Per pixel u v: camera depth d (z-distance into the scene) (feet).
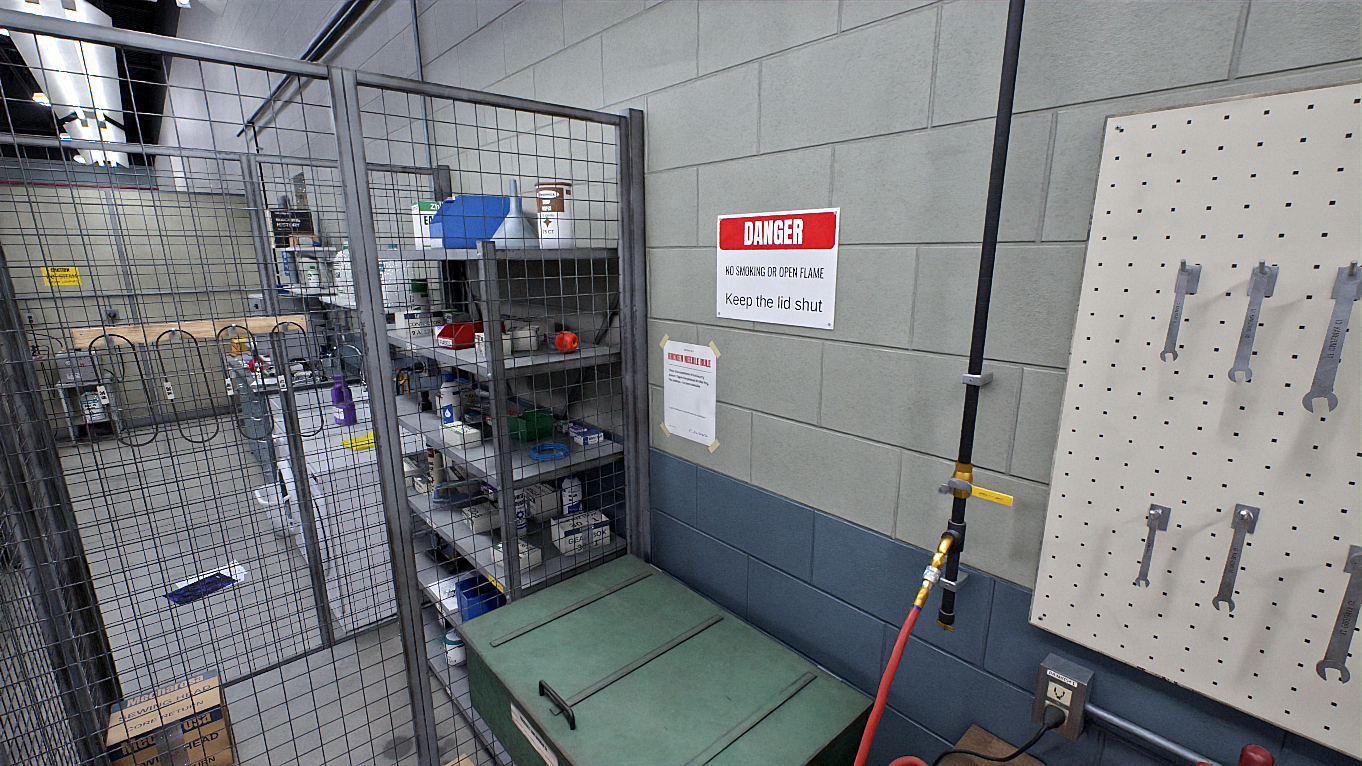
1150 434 2.888
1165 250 2.734
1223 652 2.813
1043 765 3.563
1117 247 2.866
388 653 9.085
